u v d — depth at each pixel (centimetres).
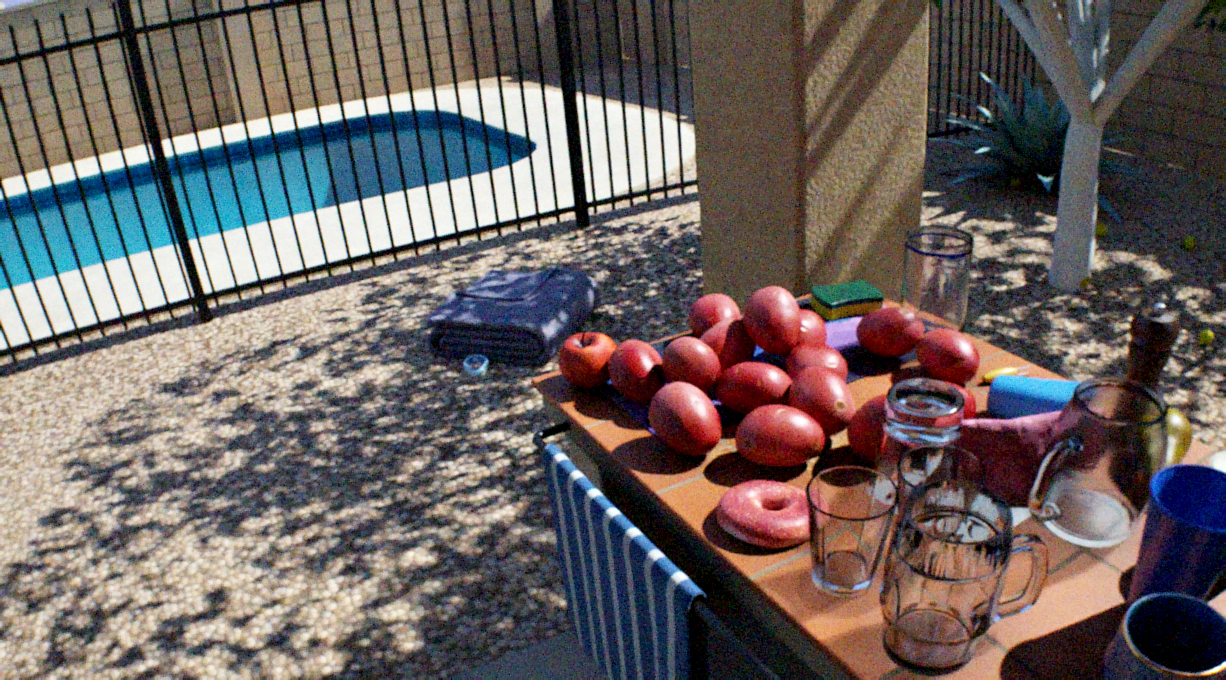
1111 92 273.3
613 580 87.4
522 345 295.3
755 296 98.1
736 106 130.4
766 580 69.3
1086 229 308.1
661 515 84.6
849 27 116.1
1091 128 289.1
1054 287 324.4
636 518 108.9
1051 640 58.8
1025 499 75.0
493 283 334.9
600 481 103.7
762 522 72.6
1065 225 311.6
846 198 128.7
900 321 98.4
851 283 118.1
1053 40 260.2
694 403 85.2
